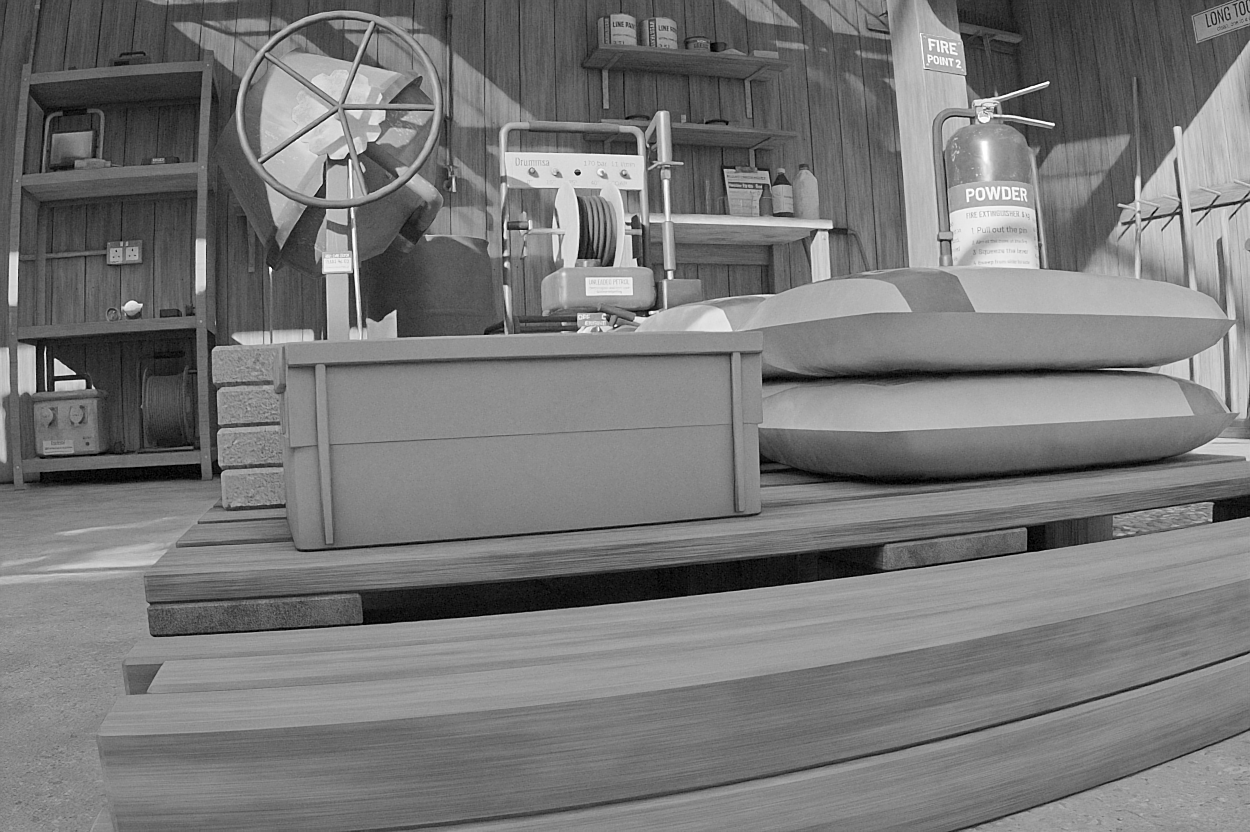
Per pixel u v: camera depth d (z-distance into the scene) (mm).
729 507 661
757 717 412
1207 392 905
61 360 3437
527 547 564
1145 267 4118
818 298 871
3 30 3267
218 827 342
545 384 613
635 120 3878
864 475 859
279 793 350
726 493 660
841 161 4465
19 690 697
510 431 606
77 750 571
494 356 596
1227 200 3586
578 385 621
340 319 2245
